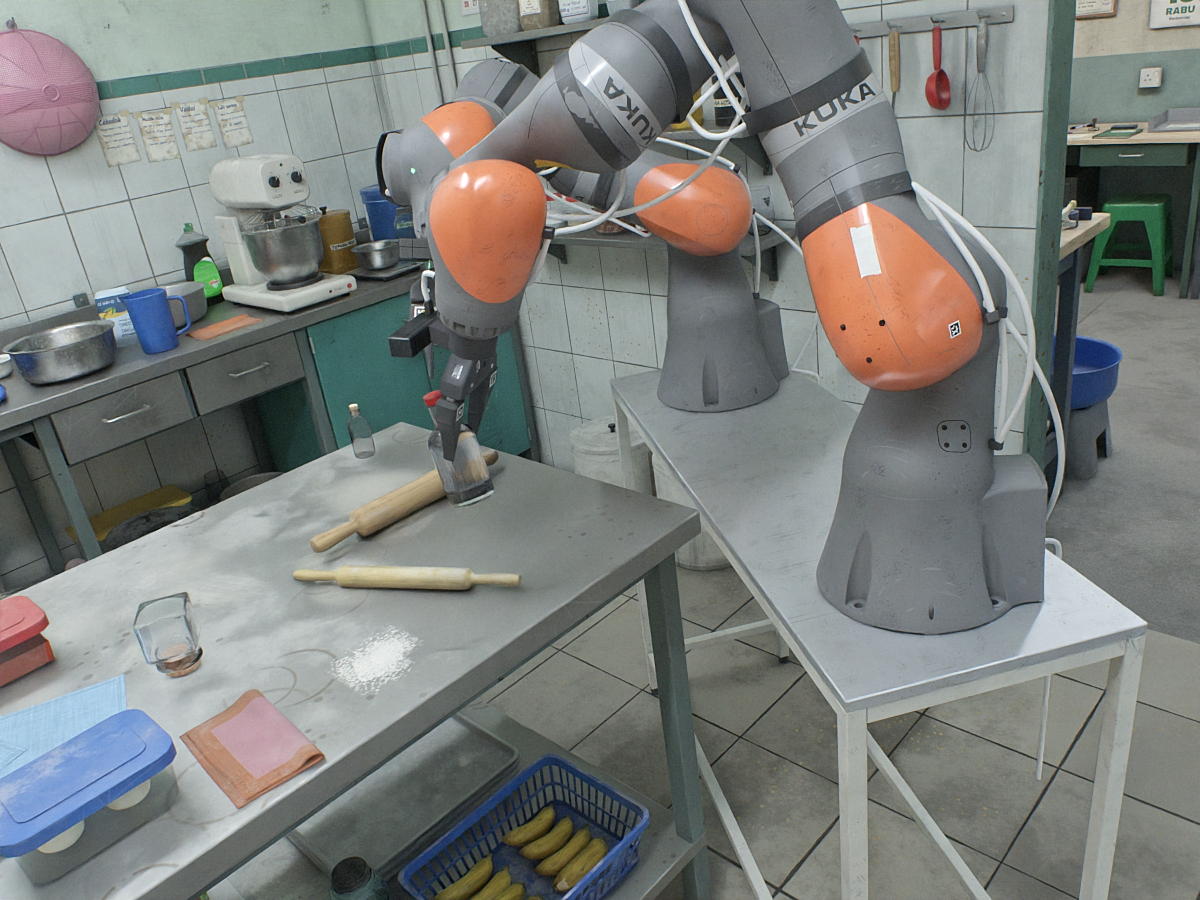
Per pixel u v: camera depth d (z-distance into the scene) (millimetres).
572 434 3061
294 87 3223
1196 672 2121
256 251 2768
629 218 1648
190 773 978
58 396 2320
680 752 1517
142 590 1363
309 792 951
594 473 2960
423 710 1044
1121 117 4796
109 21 2766
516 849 1637
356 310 2911
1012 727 2045
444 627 1169
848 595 1110
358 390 2973
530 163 1083
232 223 2872
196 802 936
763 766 2041
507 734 1922
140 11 2822
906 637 1055
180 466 3194
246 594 1311
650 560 1298
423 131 1226
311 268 2835
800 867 1786
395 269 3064
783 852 1823
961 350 934
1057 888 1667
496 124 1397
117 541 2667
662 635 1429
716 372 1727
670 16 1011
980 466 1026
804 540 1278
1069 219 2519
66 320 2825
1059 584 1107
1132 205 4484
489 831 1621
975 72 2010
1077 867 1700
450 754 1842
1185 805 1791
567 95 969
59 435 2352
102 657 1209
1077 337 3157
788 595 1163
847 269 930
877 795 1922
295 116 3247
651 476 2997
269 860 1692
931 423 1031
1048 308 2170
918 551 1040
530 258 1035
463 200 974
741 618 2557
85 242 2839
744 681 2312
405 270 3047
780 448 1558
